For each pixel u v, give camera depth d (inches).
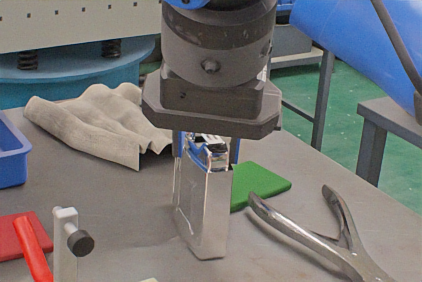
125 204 32.28
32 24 38.01
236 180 34.19
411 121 45.97
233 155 28.08
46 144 36.86
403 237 31.41
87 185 33.51
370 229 31.83
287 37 143.58
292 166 36.65
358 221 32.36
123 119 37.99
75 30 39.48
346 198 34.14
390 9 18.62
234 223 31.53
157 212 31.88
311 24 19.53
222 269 28.47
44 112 38.38
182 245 29.76
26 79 87.21
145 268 28.16
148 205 32.35
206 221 28.16
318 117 110.48
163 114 25.78
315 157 37.72
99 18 39.98
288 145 38.76
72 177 34.06
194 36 22.07
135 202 32.49
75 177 34.08
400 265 29.48
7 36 37.52
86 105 40.07
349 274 27.93
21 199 31.96
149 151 37.00
